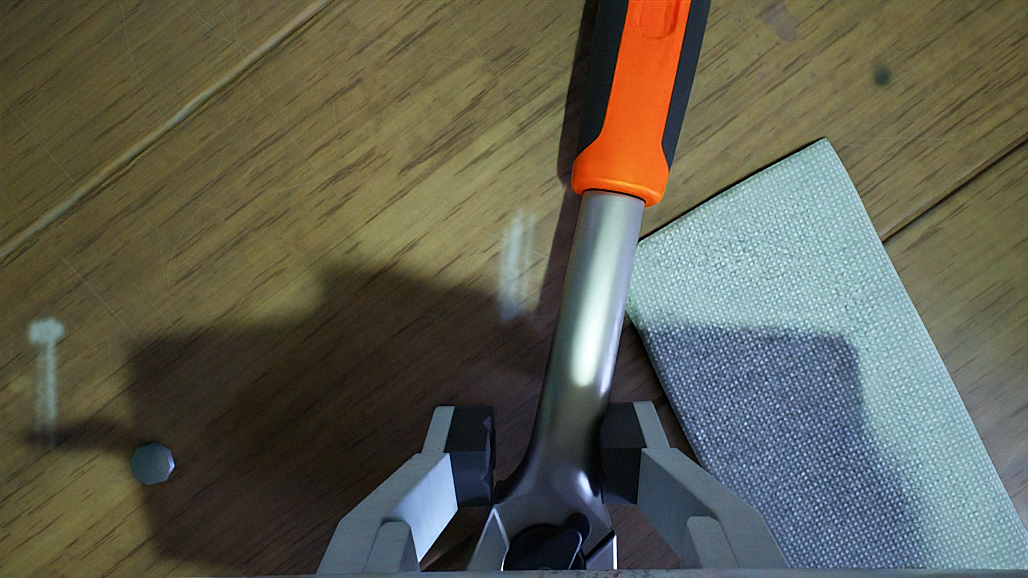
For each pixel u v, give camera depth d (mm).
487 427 104
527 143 125
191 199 128
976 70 121
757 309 122
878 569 61
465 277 126
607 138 100
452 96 125
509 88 125
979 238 122
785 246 122
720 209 122
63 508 132
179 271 129
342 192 127
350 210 127
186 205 128
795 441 123
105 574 132
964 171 122
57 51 129
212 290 129
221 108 127
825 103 122
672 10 101
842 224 121
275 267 128
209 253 129
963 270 122
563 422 100
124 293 130
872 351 122
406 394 128
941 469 122
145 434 130
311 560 130
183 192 128
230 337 129
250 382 129
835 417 122
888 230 123
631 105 99
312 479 129
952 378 123
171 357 130
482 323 127
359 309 128
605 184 100
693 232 122
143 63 128
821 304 122
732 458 123
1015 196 121
